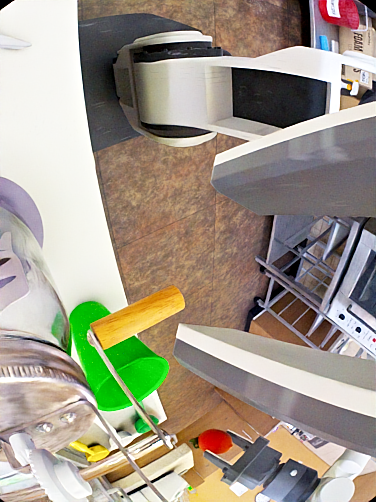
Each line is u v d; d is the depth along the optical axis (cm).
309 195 5.3
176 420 337.1
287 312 260.9
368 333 146.7
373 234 121.9
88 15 61.7
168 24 67.1
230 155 6.0
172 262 159.2
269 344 5.5
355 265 139.3
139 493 56.9
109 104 74.5
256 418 307.8
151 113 37.9
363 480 248.9
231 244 187.4
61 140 18.9
